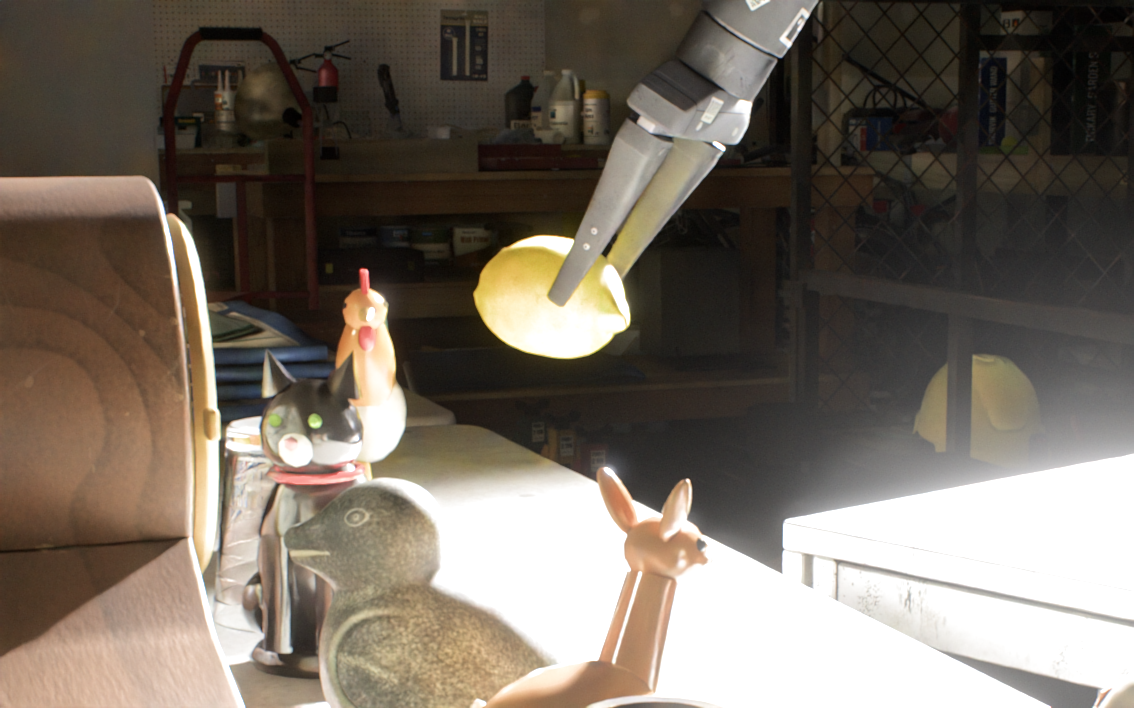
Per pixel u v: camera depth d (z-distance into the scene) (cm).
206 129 829.3
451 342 904.4
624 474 580.6
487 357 603.8
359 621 64.9
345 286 799.0
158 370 74.2
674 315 612.6
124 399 73.7
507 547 116.3
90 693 66.7
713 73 116.4
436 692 64.2
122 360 73.8
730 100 118.1
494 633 65.1
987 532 109.9
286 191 522.5
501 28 884.8
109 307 74.1
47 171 369.2
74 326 73.5
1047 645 100.8
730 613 100.3
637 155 113.6
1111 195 667.9
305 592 88.1
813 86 942.2
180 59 479.3
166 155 477.8
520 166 554.3
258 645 90.6
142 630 71.5
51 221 75.6
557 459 505.2
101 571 73.9
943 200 975.6
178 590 73.7
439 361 597.3
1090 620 98.7
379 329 113.8
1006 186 730.4
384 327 114.4
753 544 482.4
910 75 958.1
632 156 113.8
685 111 112.7
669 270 609.5
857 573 109.9
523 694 54.3
